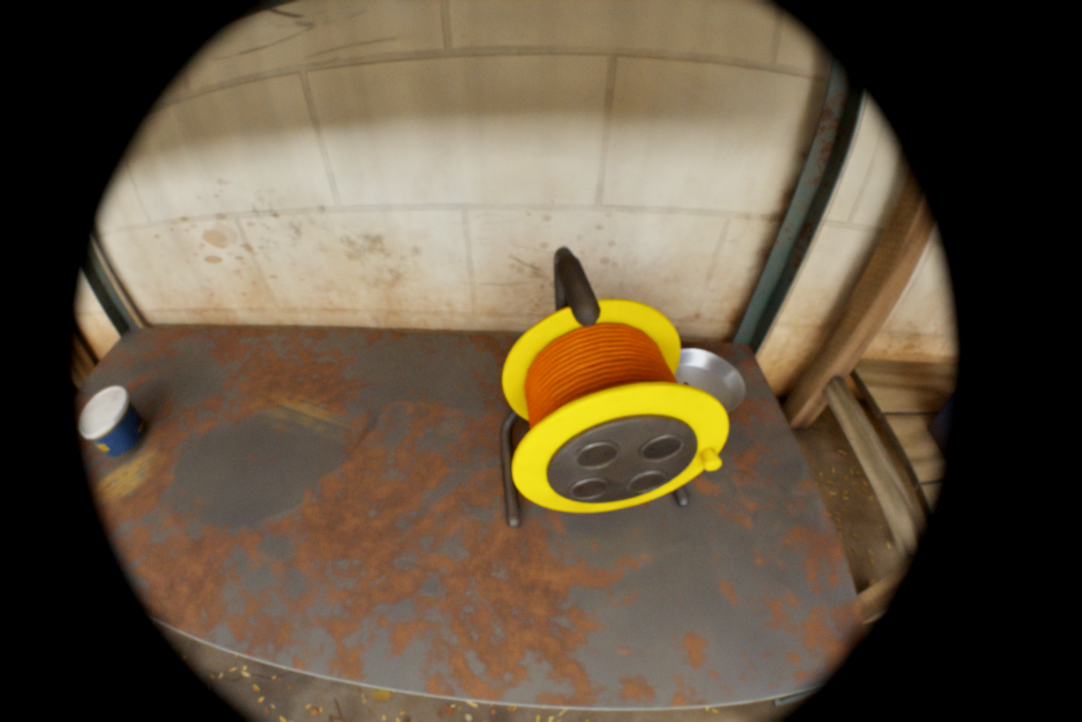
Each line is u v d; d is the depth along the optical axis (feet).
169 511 1.731
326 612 1.445
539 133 1.879
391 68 1.704
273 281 2.617
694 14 1.453
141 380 2.415
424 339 2.647
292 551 1.622
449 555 1.620
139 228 2.346
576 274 1.176
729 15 1.429
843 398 2.290
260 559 1.590
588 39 1.576
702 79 1.636
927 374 2.287
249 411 2.209
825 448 2.673
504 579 1.546
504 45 1.618
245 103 1.811
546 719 1.650
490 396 2.262
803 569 1.500
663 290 2.453
